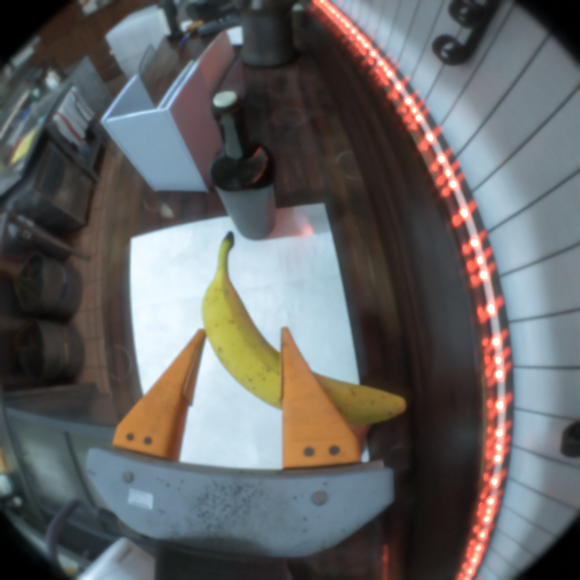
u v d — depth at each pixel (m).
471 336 0.221
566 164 0.092
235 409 0.400
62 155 1.140
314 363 0.417
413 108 0.250
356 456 0.097
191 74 0.269
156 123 0.278
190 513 0.069
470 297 0.219
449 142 0.229
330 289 0.440
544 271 0.143
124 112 0.290
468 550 0.152
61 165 1.148
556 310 0.132
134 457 0.094
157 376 0.406
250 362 0.156
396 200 0.365
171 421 0.111
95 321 1.447
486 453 0.185
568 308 0.118
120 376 0.404
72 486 0.505
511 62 0.093
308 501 0.077
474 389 0.229
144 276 0.439
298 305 0.434
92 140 1.546
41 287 1.128
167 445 0.100
